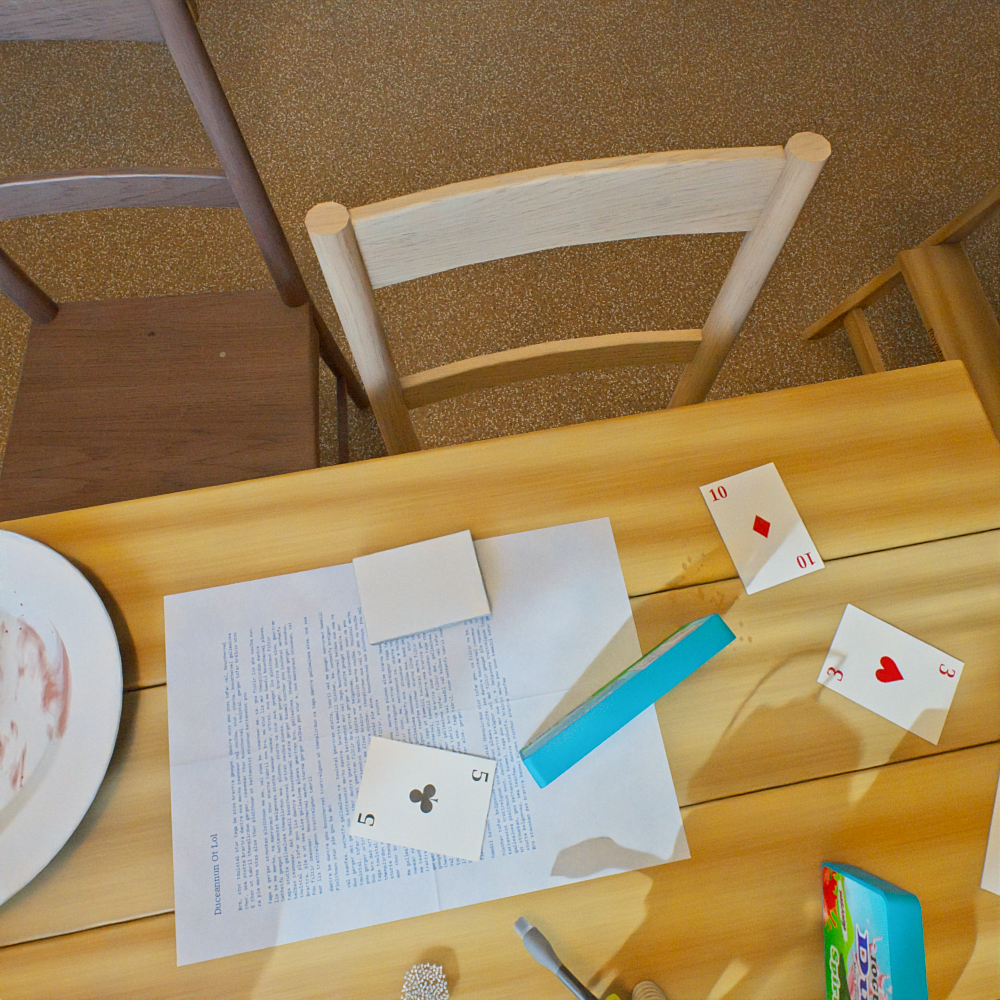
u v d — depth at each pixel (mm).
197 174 711
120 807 442
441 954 418
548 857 434
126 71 1589
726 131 1544
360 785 445
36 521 499
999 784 447
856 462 516
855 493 509
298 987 412
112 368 858
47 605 463
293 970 415
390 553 478
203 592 484
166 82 1579
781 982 414
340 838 436
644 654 472
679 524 501
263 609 480
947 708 461
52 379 853
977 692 466
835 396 533
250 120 1547
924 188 1499
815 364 1367
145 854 433
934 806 444
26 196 723
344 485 509
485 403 1337
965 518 503
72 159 1511
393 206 447
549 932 421
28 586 466
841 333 1388
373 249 469
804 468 514
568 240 514
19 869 412
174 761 450
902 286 1423
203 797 443
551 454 517
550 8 1655
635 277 1426
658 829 439
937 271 1097
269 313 883
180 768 448
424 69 1595
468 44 1619
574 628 477
